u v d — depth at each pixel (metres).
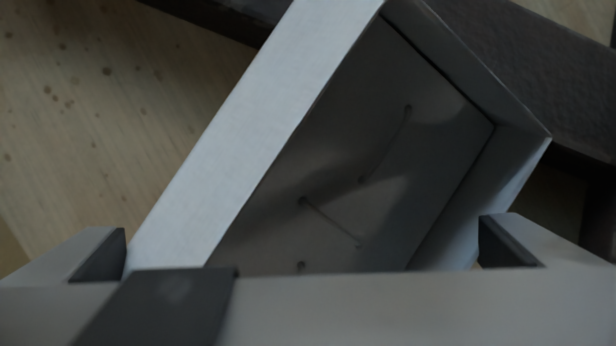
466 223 0.156
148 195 0.231
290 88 0.131
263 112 0.134
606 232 0.270
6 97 0.222
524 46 0.263
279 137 0.123
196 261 0.122
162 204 0.148
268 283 0.051
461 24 0.255
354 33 0.124
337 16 0.133
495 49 0.258
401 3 0.131
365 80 0.143
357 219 0.151
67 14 0.233
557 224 0.284
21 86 0.224
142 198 0.231
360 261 0.155
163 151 0.236
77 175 0.225
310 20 0.141
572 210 0.288
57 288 0.051
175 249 0.131
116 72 0.235
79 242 0.136
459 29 0.255
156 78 0.239
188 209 0.137
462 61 0.140
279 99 0.132
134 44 0.239
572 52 0.270
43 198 0.220
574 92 0.267
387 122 0.149
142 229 0.149
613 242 0.265
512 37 0.262
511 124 0.157
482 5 0.260
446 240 0.158
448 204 0.163
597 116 0.269
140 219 0.229
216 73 0.247
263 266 0.143
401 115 0.150
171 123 0.238
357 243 0.151
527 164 0.151
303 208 0.145
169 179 0.235
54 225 0.220
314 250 0.148
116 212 0.227
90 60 0.233
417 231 0.160
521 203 0.280
